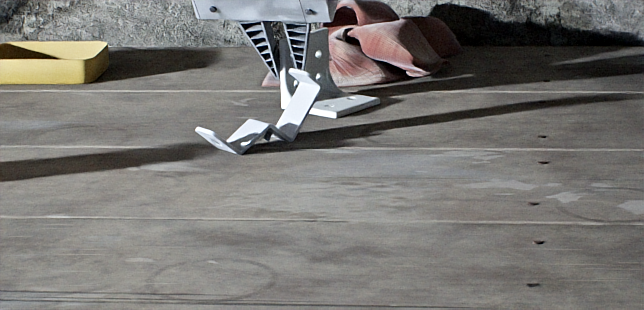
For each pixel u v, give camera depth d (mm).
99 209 1332
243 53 1806
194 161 1445
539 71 1701
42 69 1698
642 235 1243
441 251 1223
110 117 1583
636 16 1795
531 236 1247
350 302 1135
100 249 1245
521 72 1699
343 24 1789
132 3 1854
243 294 1154
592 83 1652
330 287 1162
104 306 1140
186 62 1775
